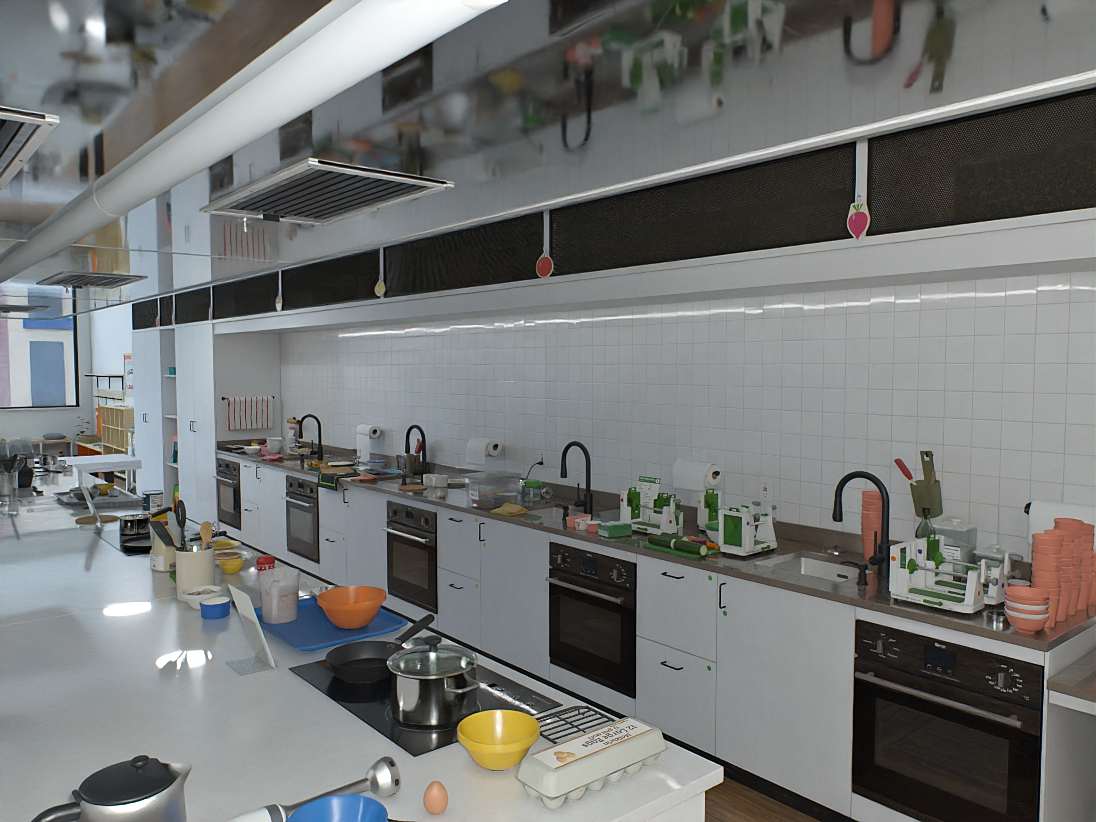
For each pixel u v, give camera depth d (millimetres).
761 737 3258
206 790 1513
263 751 1666
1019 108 2441
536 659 4338
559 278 4053
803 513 3819
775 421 3917
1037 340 3037
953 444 3284
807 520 3804
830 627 3006
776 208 3103
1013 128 2464
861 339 3567
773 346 3909
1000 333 3134
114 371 13857
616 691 3885
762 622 3234
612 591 3863
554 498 5072
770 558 3497
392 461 6705
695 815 1591
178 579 2728
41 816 1056
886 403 3491
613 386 4745
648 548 3687
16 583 2953
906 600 2870
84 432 15167
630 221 3684
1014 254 2486
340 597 2522
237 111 1101
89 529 3924
